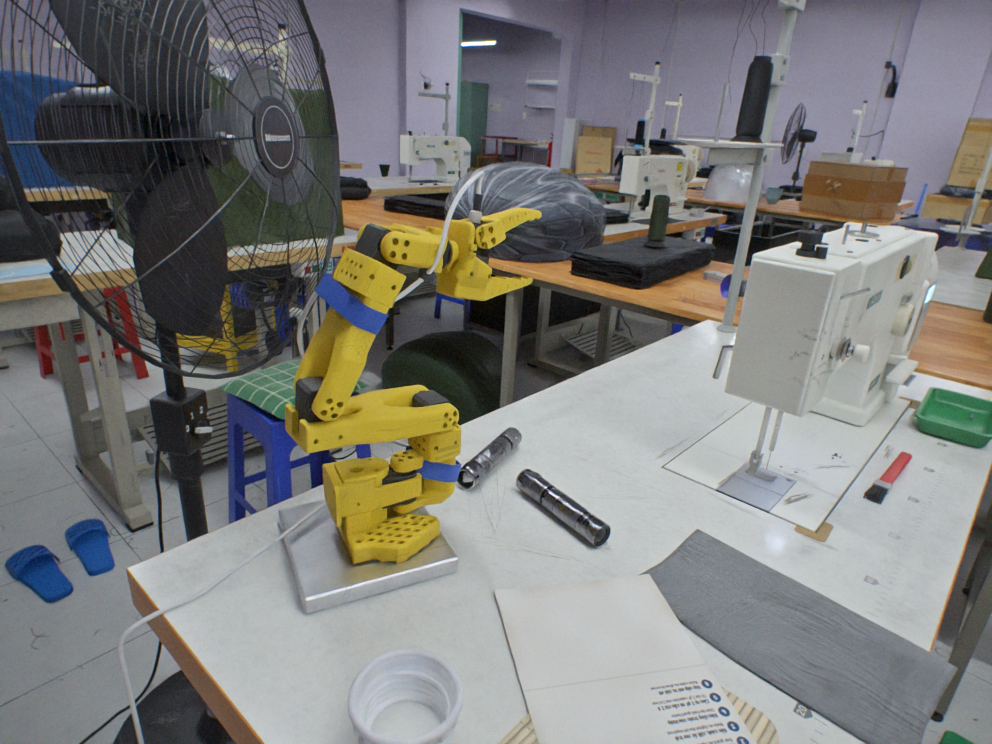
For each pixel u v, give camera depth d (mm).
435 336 2571
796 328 646
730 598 558
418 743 376
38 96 2661
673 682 469
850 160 4214
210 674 457
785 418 924
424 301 4152
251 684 451
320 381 509
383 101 6652
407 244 484
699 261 1895
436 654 438
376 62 6455
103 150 749
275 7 5551
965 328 1444
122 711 1218
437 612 527
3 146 504
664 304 1495
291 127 791
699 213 3028
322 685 454
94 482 1945
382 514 581
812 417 933
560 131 9082
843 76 6820
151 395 2608
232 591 536
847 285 647
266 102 735
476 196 547
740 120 1105
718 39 7587
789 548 635
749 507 701
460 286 536
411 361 2523
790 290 640
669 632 515
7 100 2581
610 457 790
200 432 934
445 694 426
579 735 424
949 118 6208
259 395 1535
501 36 11850
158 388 2675
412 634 503
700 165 8111
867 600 570
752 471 765
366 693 421
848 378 906
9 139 2620
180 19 714
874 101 6687
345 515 552
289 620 510
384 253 476
